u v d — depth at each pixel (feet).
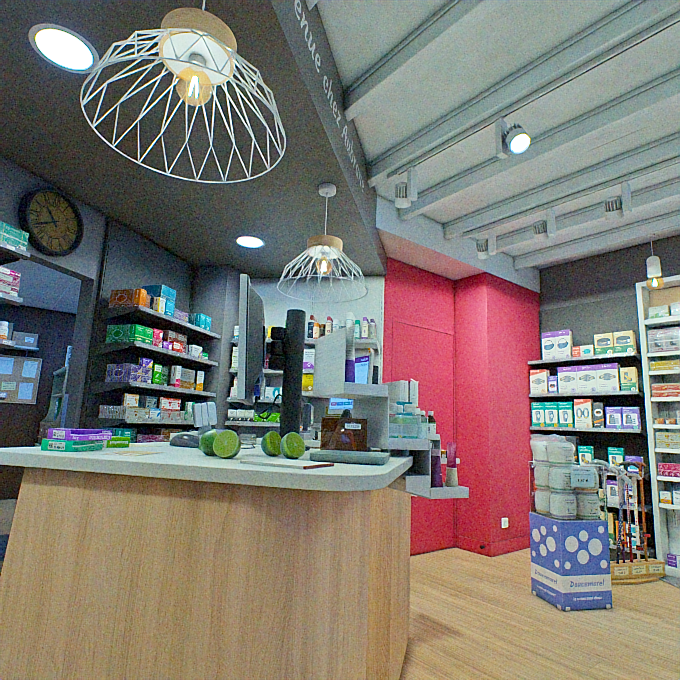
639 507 12.586
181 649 2.385
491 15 6.647
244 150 7.617
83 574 2.604
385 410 3.979
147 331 9.984
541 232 11.215
